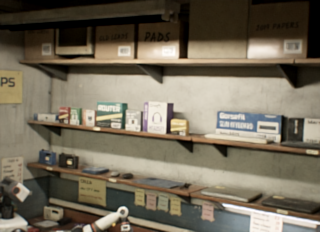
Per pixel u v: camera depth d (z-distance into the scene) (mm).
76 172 3588
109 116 3418
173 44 2964
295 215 2623
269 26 2602
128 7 2179
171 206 3423
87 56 3536
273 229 2982
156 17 2110
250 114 2986
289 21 2538
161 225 3455
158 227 3471
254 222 3055
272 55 2598
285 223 2940
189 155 3324
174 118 3385
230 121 3075
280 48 2571
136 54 3171
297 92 2867
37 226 3729
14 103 3796
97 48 3340
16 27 2665
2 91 3680
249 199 2823
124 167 3667
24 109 3883
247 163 3072
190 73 3296
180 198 3375
